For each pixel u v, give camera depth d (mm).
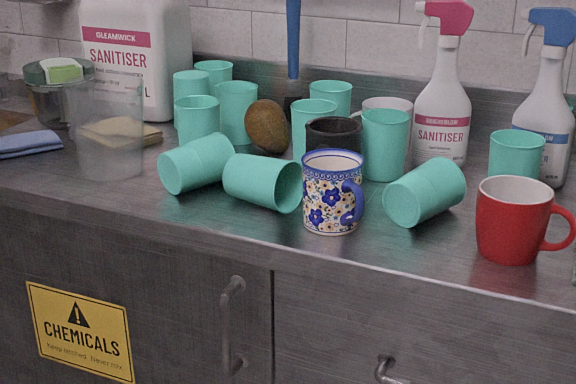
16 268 1185
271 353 1019
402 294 875
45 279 1164
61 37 1639
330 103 1173
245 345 1033
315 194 933
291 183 1043
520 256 869
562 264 885
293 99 1361
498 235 862
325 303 945
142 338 1119
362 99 1359
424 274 862
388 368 923
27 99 1714
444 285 847
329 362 979
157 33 1301
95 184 1106
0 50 1732
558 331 807
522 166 993
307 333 976
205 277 1016
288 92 1353
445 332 884
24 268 1176
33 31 1667
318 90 1232
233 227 974
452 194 981
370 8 1312
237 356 1043
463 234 958
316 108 1190
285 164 984
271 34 1415
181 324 1071
